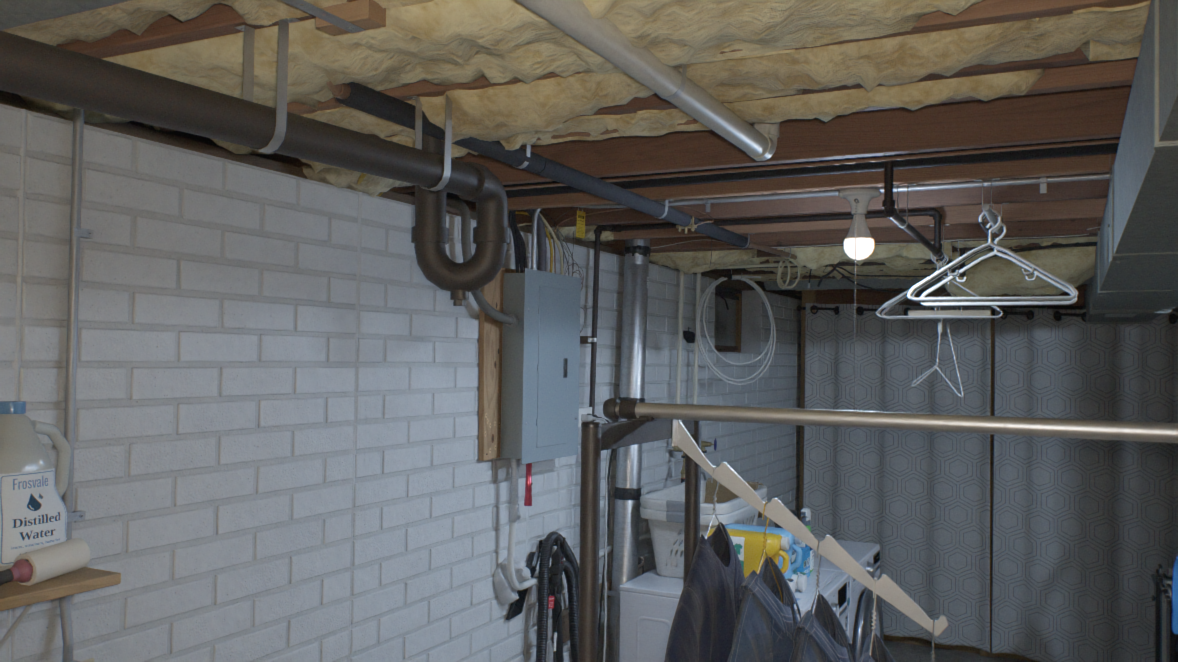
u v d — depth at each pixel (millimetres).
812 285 5644
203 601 2086
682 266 4337
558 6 1163
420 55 1410
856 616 4061
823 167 2415
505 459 3203
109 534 1882
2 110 1690
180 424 2031
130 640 1924
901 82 1521
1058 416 5842
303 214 2354
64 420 1789
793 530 1573
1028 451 5909
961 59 1426
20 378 1724
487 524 3103
